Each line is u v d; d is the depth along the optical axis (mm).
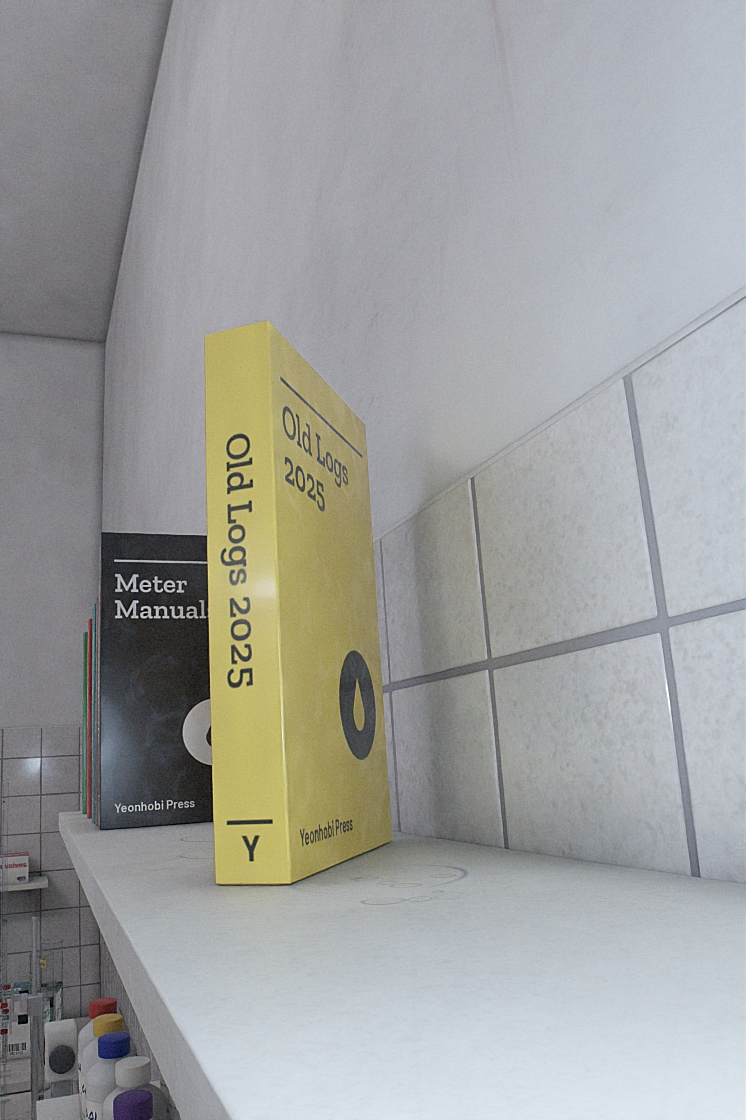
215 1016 189
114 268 3235
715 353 328
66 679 3409
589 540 402
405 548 603
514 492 467
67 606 3479
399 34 659
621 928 249
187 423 1561
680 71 358
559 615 424
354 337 736
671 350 352
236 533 422
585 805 398
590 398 405
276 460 428
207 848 557
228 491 429
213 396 443
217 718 405
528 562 452
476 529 509
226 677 408
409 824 583
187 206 1663
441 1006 187
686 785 338
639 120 384
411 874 389
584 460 408
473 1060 152
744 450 313
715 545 326
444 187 577
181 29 1877
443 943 248
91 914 3225
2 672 3320
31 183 2711
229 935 277
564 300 440
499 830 471
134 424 2459
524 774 449
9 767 3240
